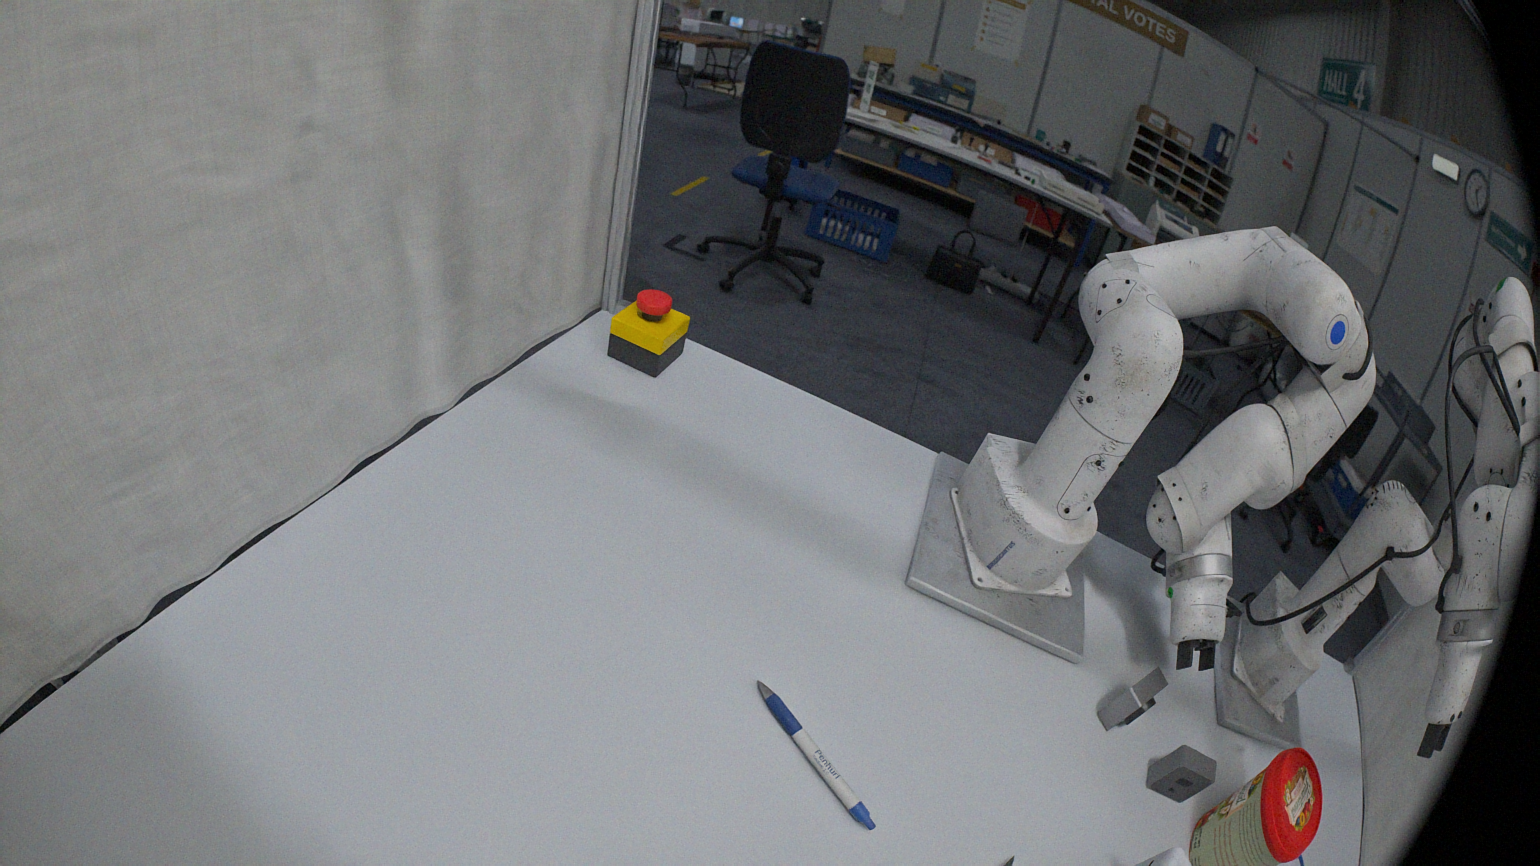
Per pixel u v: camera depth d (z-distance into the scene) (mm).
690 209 3299
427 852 254
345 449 485
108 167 227
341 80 338
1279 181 2543
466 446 548
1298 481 247
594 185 652
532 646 388
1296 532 1395
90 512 279
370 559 428
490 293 579
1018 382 2186
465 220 507
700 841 279
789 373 2035
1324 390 221
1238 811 155
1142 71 3113
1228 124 2737
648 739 338
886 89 3974
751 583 453
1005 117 3802
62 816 179
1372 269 1434
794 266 2500
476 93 450
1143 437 1946
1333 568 224
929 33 4133
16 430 215
